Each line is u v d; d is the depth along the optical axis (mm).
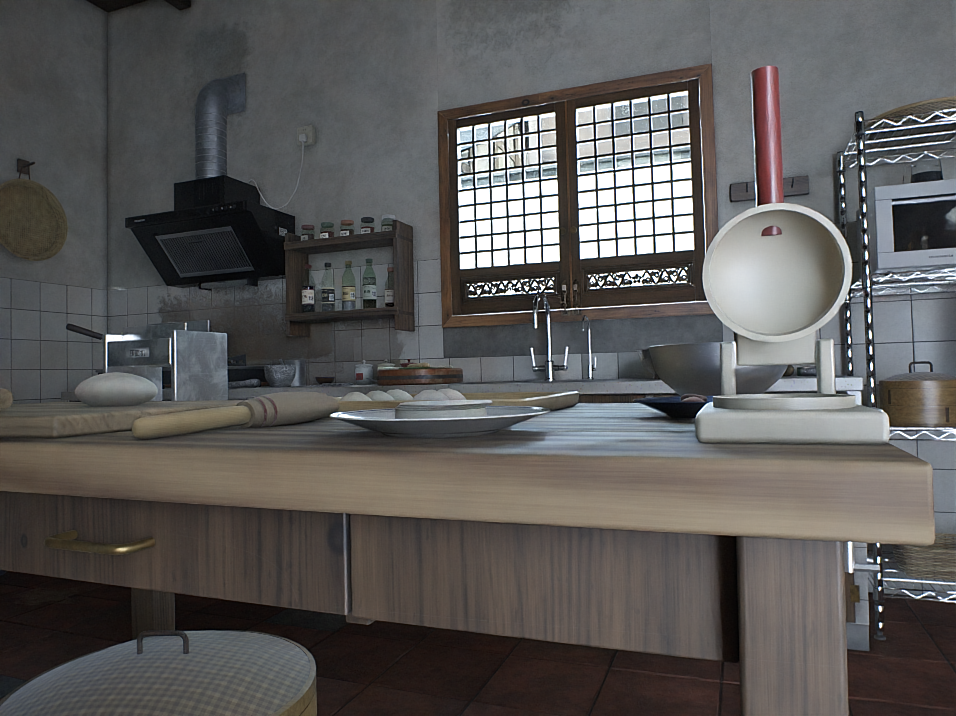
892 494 356
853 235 2489
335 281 3293
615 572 462
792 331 556
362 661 1970
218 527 585
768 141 561
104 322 3820
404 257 3052
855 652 1938
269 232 3187
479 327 3019
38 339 3448
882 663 1858
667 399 820
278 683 959
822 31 2540
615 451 435
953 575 2051
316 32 3365
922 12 2421
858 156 2070
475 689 1778
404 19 3187
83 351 3688
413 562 517
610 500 410
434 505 452
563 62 2903
